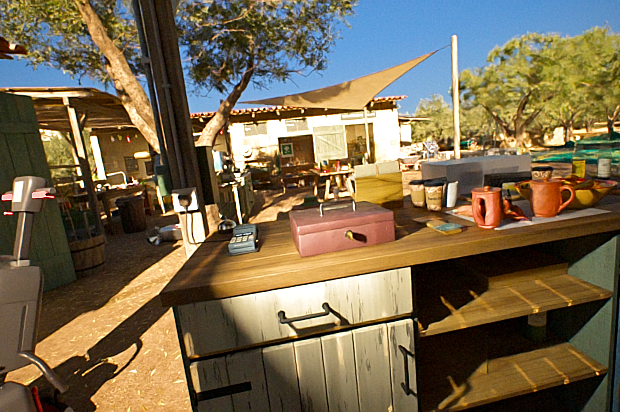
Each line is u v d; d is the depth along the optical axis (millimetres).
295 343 801
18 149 3065
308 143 9559
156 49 1088
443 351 1175
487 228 916
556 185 928
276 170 11392
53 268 3309
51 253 3297
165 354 1967
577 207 1023
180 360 1892
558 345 1147
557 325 1193
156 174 1203
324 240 844
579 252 1066
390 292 815
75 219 5235
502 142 18696
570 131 16317
